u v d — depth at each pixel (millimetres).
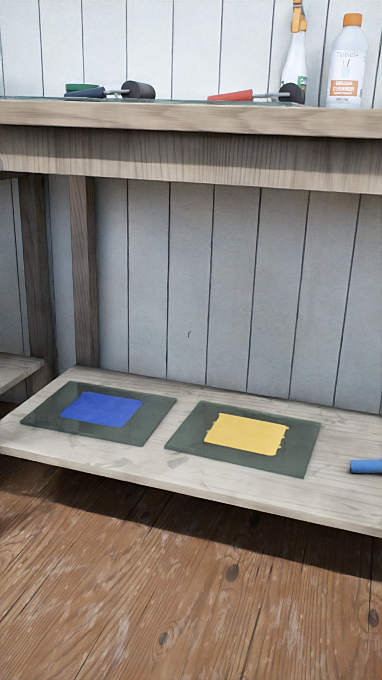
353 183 818
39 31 1473
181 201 1502
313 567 1236
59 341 1762
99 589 1160
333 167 819
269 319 1532
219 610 1120
